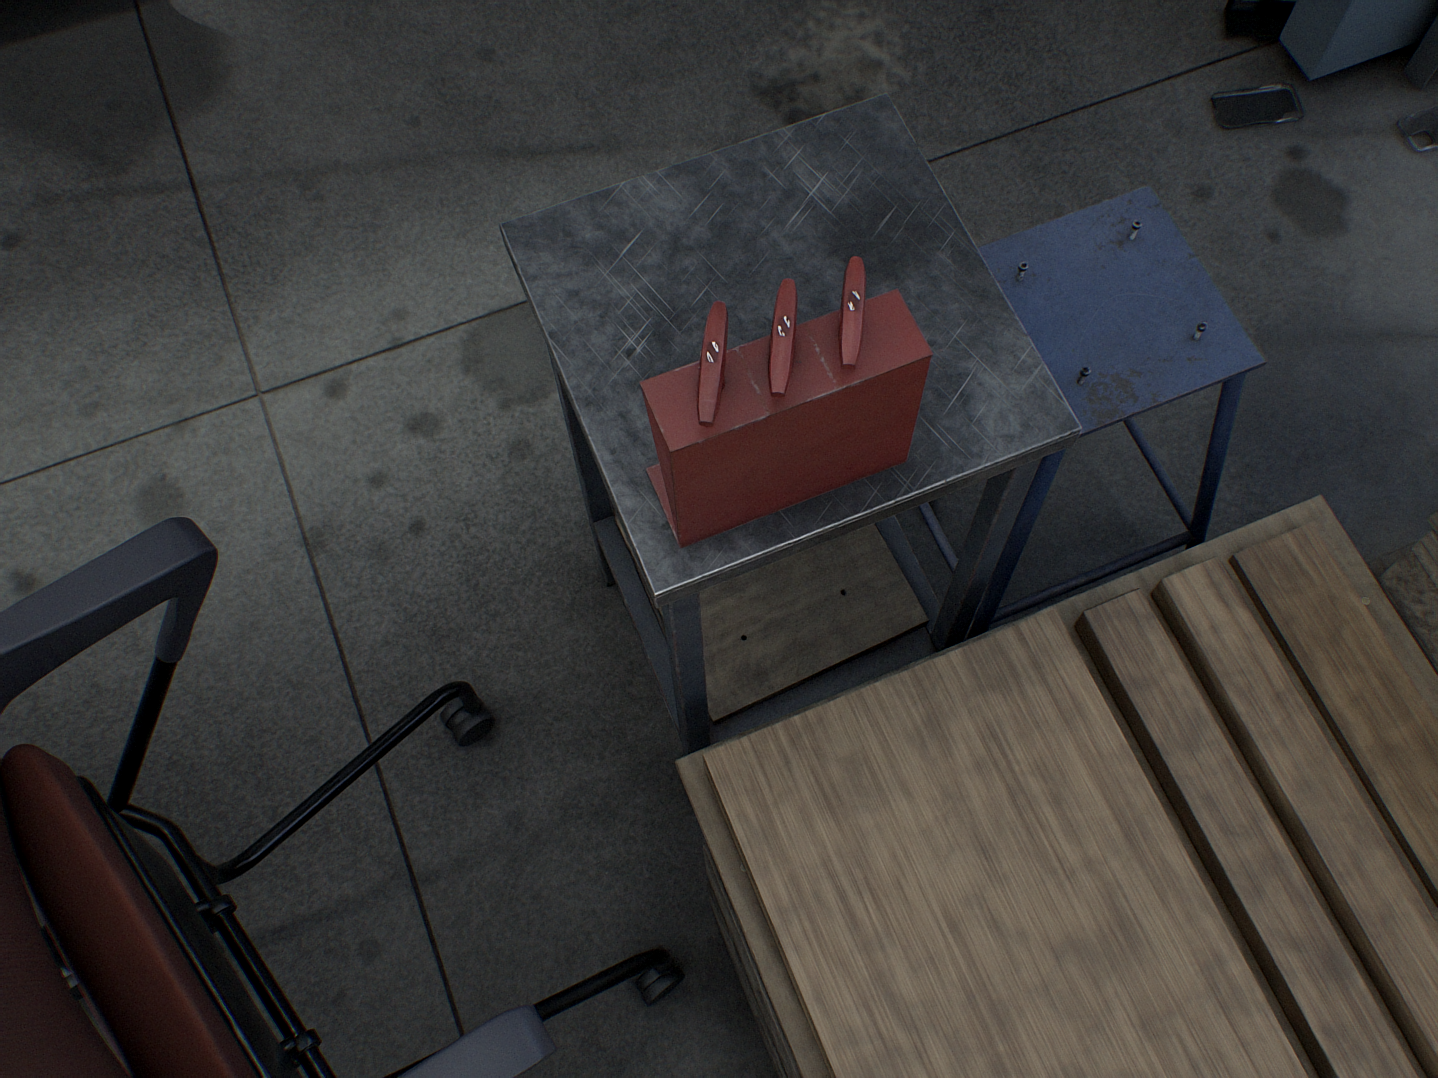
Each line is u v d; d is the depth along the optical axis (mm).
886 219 1280
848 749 1382
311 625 1969
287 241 2234
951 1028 1276
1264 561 1505
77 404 2111
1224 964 1300
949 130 2330
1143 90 2366
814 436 1062
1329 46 2256
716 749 1381
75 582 1203
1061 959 1301
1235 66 2389
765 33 2414
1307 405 2120
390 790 1874
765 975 1346
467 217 2254
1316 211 2266
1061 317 1479
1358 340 2167
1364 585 1514
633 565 1770
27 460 2072
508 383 2129
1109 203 1539
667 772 1886
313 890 1820
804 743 1384
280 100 2350
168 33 2408
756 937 1361
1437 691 1465
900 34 2414
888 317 1035
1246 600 1506
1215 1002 1286
